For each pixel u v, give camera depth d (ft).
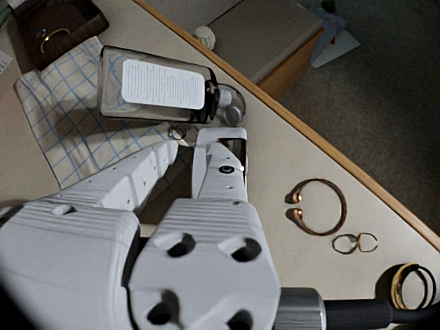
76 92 1.238
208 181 0.246
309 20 3.222
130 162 0.282
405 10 5.175
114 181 0.241
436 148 3.857
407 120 4.109
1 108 1.275
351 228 0.880
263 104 1.122
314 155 1.005
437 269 0.782
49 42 1.425
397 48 4.748
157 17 1.424
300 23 3.212
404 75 4.478
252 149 1.039
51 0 1.615
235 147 0.699
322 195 0.939
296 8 3.335
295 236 0.889
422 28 4.926
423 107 4.178
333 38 4.831
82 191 0.219
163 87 0.840
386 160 3.870
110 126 1.141
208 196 0.221
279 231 0.902
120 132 1.123
